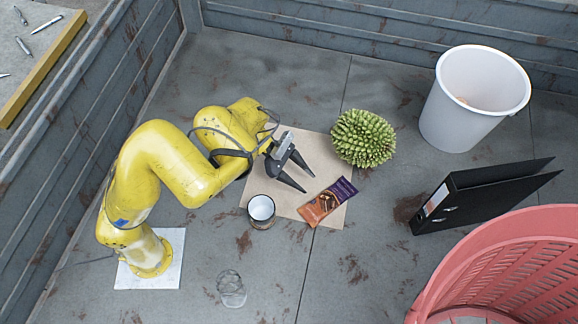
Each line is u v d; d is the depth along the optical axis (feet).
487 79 4.237
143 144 2.133
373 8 4.446
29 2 5.518
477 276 2.953
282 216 3.942
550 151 4.427
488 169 3.132
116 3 3.711
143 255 3.181
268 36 5.204
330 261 3.736
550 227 2.479
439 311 3.515
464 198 3.172
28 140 2.923
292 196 4.057
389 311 3.519
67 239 3.713
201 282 3.610
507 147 4.441
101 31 3.517
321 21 4.791
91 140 3.743
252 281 3.625
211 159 2.477
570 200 4.121
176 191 2.180
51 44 5.116
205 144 2.440
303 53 5.114
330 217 3.949
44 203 3.281
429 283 2.097
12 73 4.852
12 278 3.105
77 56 3.357
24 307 3.322
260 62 5.016
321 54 5.112
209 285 3.599
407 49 4.837
